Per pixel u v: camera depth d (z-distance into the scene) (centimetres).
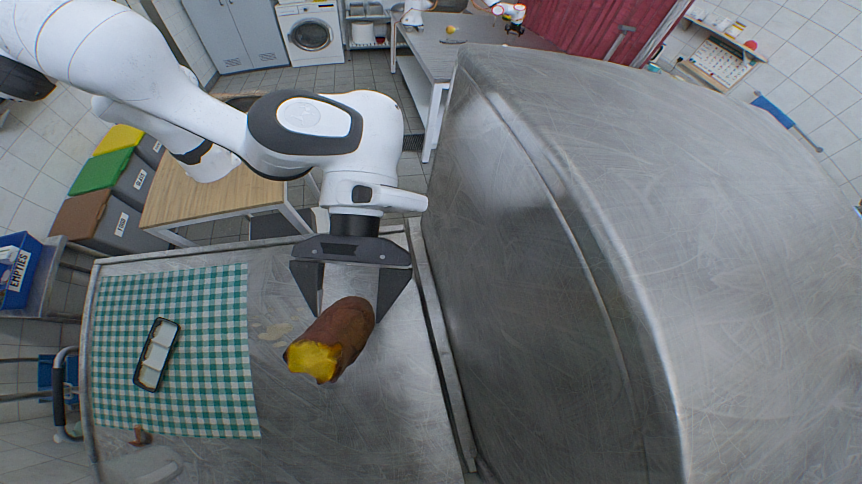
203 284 49.3
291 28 198.3
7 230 55.0
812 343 8.0
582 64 20.3
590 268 11.7
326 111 22.8
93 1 9.0
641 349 8.7
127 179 99.5
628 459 8.2
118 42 12.3
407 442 38.3
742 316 8.8
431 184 43.1
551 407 15.5
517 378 21.0
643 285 9.4
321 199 28.4
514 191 17.7
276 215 127.8
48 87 15.3
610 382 10.3
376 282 53.2
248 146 25.5
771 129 23.3
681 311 8.9
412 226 63.4
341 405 41.0
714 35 97.9
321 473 33.8
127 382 36.5
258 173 32.4
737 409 6.6
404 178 175.8
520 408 20.6
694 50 117.0
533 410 18.2
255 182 68.4
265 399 39.9
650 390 8.0
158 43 15.8
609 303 10.5
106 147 99.5
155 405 35.4
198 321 45.4
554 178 13.2
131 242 100.9
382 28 255.2
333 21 202.3
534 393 18.0
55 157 77.7
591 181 11.9
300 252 29.5
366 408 41.1
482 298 27.8
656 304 9.0
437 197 40.6
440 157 34.6
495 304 24.4
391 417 40.6
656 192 12.1
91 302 42.9
